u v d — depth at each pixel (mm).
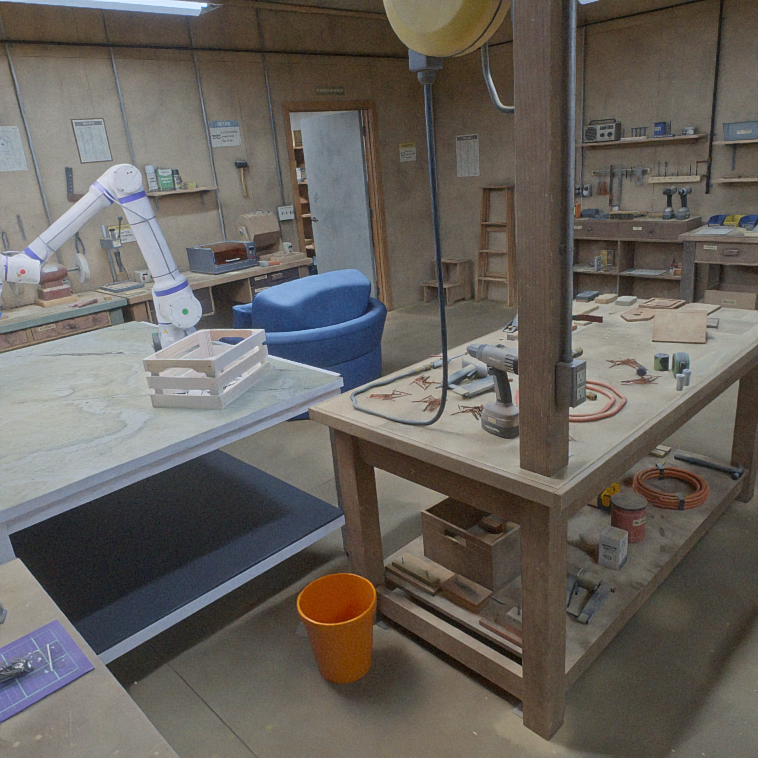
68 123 4445
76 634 1140
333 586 2232
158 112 4864
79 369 2961
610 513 2622
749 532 2698
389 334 6110
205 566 2405
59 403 2531
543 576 1668
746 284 5000
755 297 4720
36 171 4346
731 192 5076
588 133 5608
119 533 2680
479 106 6485
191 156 5110
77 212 2778
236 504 2826
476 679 2085
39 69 4262
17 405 2552
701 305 2870
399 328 6285
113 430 2212
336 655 2052
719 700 1927
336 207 7024
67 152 4475
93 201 2770
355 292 4335
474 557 2231
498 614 2119
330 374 2580
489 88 1521
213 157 5242
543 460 1556
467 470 1682
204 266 4983
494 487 1737
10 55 4113
